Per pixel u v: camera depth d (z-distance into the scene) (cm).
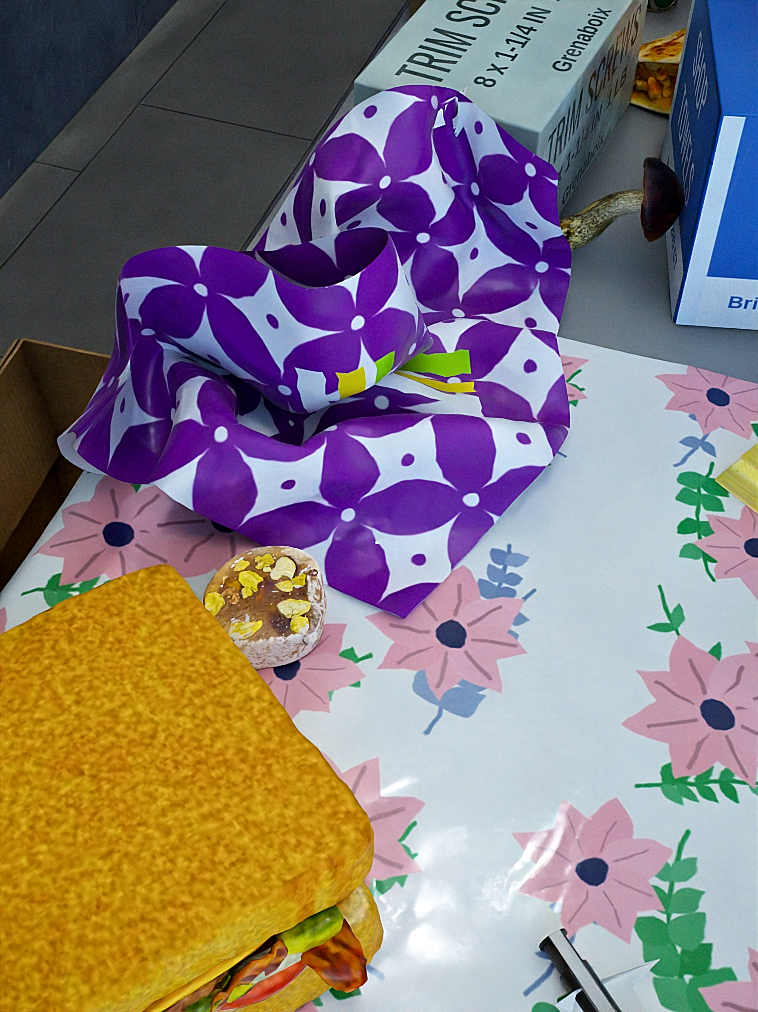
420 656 46.1
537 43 58.9
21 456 140.9
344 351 46.2
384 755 43.6
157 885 33.5
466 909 40.2
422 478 48.7
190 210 201.3
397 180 53.4
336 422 51.4
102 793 35.3
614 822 42.0
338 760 43.5
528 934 39.7
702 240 54.2
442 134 55.8
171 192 204.2
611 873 41.0
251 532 48.2
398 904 40.3
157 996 32.8
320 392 47.7
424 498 49.1
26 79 201.0
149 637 39.1
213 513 46.7
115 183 205.5
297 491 47.3
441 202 55.3
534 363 52.8
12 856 34.0
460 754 43.7
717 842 41.7
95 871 33.7
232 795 35.4
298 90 223.0
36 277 190.7
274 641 44.8
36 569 48.2
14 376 137.5
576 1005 37.8
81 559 48.2
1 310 186.0
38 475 144.6
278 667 45.8
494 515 49.3
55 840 34.3
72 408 143.8
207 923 32.8
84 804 35.1
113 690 37.7
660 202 56.0
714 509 50.7
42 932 32.5
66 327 183.8
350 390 47.5
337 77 225.7
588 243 59.4
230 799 35.3
